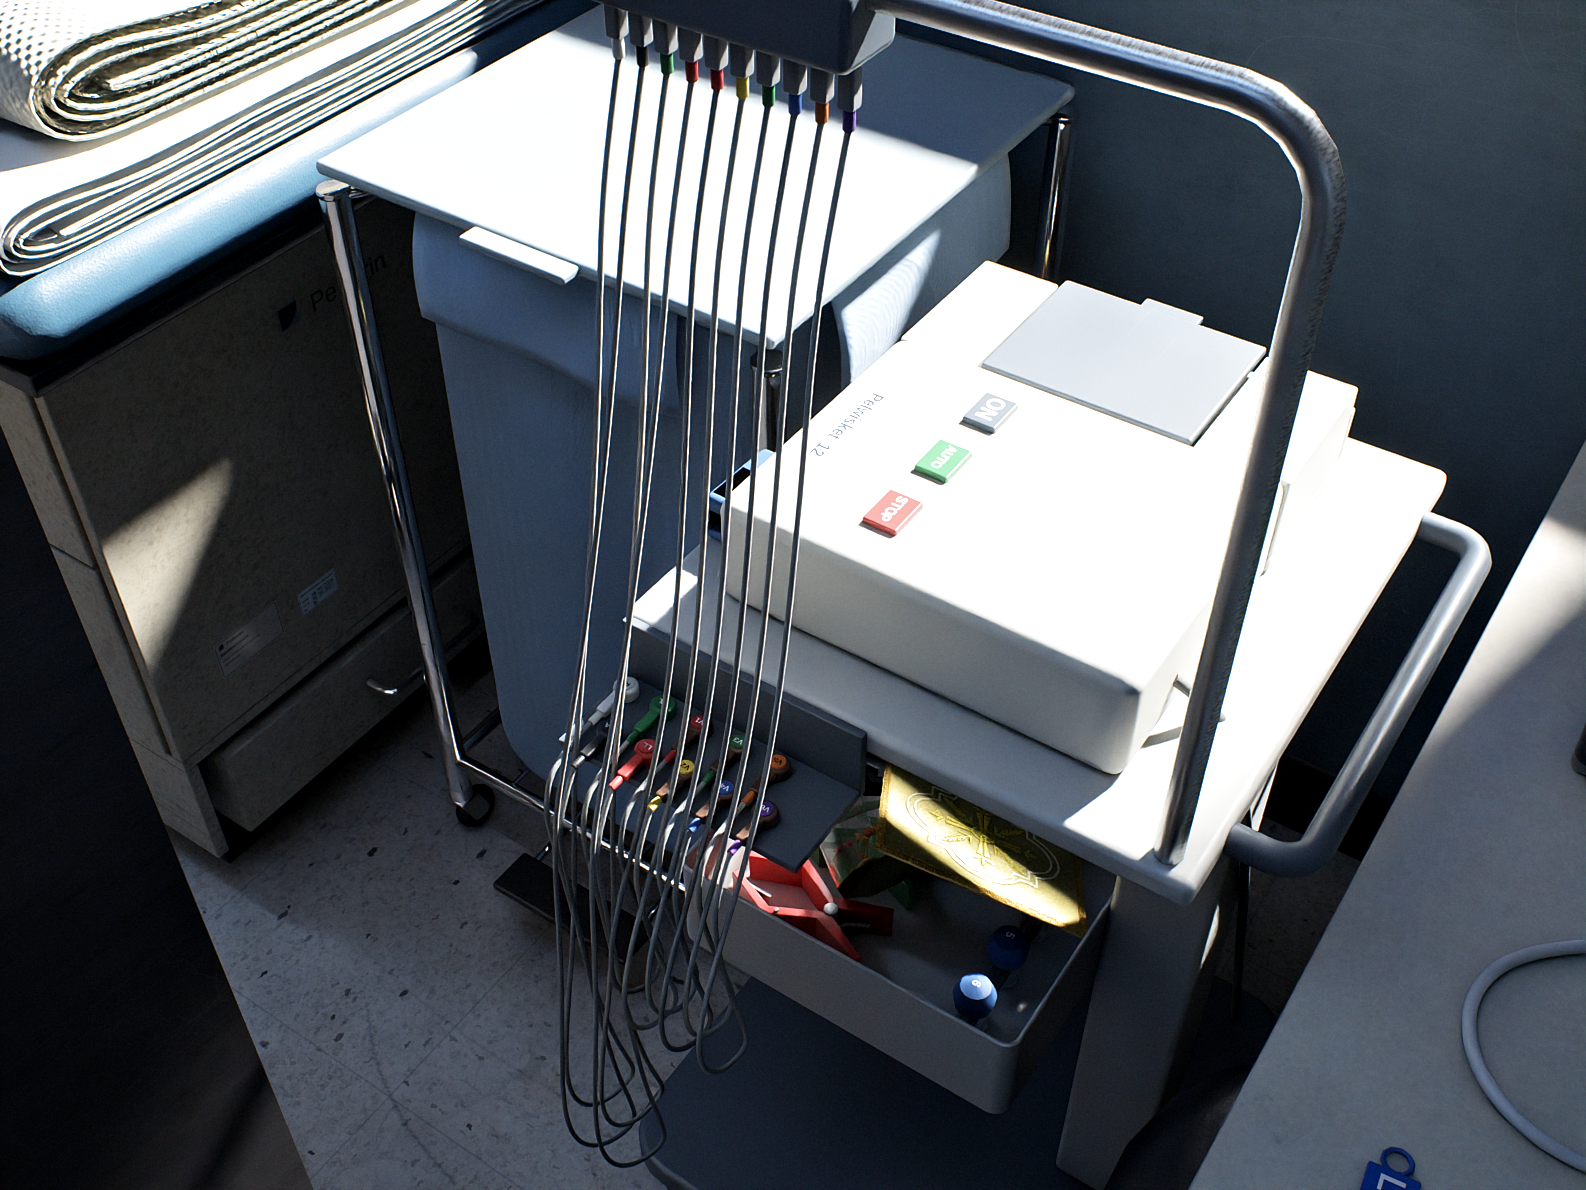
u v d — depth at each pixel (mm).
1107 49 594
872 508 913
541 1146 1562
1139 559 888
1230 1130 770
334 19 1372
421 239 1275
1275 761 894
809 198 708
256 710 1681
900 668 916
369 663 1798
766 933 1153
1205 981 1187
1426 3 1260
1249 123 1398
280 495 1590
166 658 1546
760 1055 1464
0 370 1238
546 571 1466
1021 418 980
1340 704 1710
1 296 1194
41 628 487
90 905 552
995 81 1384
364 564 1735
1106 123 1475
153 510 1462
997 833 1226
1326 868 1803
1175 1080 1273
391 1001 1678
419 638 1624
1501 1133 770
